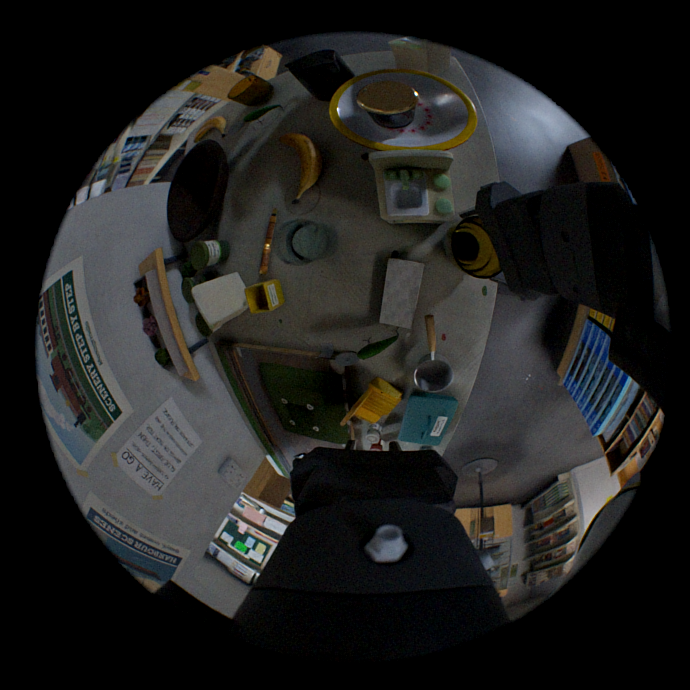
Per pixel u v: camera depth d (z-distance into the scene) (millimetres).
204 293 296
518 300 883
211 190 277
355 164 226
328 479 99
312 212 285
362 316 357
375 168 155
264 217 305
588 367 603
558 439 1210
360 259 308
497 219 115
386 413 449
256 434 741
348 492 87
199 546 324
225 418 630
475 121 101
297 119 182
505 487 1813
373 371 410
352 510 54
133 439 253
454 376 363
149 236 264
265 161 241
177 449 400
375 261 303
